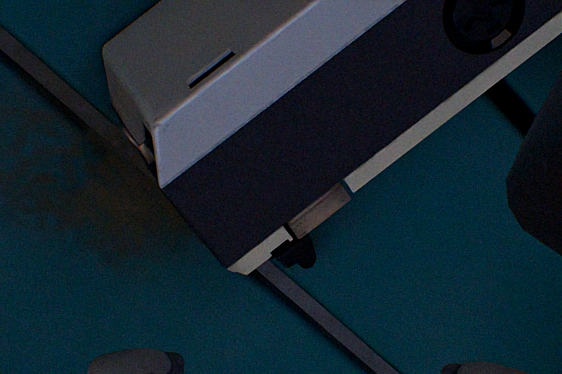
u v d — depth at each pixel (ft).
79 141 1.311
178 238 1.378
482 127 1.428
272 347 1.456
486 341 1.531
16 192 1.312
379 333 1.487
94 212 1.340
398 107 1.167
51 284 1.358
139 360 0.669
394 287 1.471
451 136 1.422
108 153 1.327
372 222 1.433
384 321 1.483
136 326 1.401
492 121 1.429
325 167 1.169
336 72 1.139
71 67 1.281
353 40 1.133
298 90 1.135
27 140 1.296
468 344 1.525
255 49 1.112
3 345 1.368
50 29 1.263
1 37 3.674
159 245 1.375
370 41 1.137
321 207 1.183
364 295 1.464
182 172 1.134
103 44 1.282
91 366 0.673
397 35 1.142
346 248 1.436
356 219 1.427
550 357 1.564
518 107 1.542
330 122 1.154
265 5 1.151
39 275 1.350
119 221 1.351
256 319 1.438
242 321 1.434
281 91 1.132
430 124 1.185
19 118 1.286
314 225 1.188
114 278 1.374
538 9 1.170
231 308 1.424
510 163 1.454
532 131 0.222
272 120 1.139
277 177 1.160
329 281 1.445
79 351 1.394
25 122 1.289
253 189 1.158
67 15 1.262
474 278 1.495
